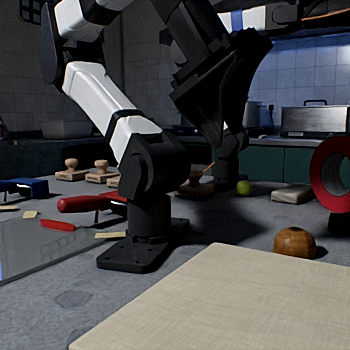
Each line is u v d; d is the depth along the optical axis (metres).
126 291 0.369
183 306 0.316
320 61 2.635
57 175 1.021
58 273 0.414
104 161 0.974
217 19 0.393
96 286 0.381
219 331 0.278
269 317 0.296
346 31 2.507
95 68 0.562
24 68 2.814
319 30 2.451
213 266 0.400
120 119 0.482
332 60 2.587
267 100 2.915
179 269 0.393
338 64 2.569
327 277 0.367
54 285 0.384
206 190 0.777
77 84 0.547
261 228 0.568
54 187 0.925
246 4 2.437
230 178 0.915
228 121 0.471
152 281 0.391
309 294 0.333
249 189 0.776
